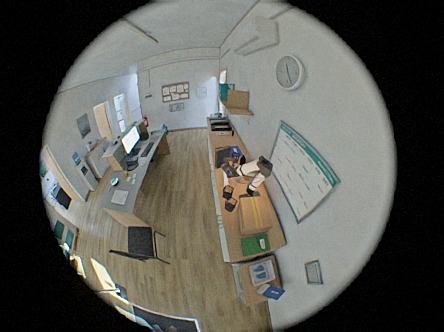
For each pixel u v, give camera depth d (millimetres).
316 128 426
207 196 2044
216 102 3501
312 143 480
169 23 439
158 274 881
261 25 249
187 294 696
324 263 211
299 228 559
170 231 1498
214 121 2295
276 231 743
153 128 3724
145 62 1917
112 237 1087
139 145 1959
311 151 490
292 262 503
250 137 1402
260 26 260
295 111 565
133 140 1669
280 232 731
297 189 628
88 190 1579
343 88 148
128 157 1671
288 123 669
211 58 2351
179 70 2514
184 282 868
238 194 1034
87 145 1491
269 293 362
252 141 1355
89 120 1492
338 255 149
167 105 3275
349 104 156
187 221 1664
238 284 828
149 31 464
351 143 208
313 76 295
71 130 768
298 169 618
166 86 2797
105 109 2386
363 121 108
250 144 1428
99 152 1983
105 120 2661
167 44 1318
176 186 2181
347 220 194
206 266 1122
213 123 2115
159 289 655
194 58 2274
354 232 121
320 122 385
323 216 372
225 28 847
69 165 822
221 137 1799
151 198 1921
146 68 2085
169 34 826
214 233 1536
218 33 1090
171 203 1890
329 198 353
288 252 601
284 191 777
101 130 2842
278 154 842
